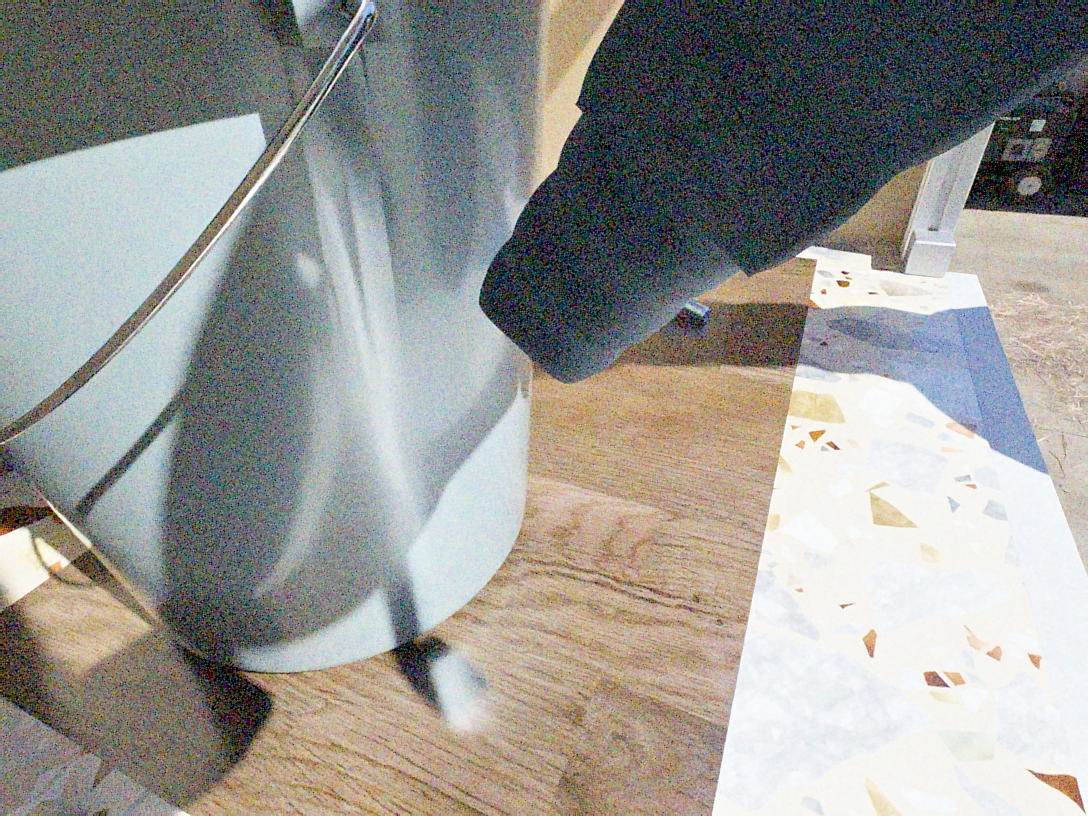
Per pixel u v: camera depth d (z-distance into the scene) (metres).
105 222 0.131
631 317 0.115
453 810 0.223
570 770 0.233
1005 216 3.103
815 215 0.076
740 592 0.299
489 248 0.195
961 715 0.246
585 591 0.303
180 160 0.128
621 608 0.293
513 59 0.174
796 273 0.632
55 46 0.111
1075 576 0.305
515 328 0.135
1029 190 3.205
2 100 0.114
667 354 0.499
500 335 0.221
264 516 0.196
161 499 0.186
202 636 0.245
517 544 0.330
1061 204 3.227
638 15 0.071
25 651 0.287
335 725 0.251
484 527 0.268
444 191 0.168
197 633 0.245
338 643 0.250
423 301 0.180
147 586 0.226
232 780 0.235
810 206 0.075
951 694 0.254
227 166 0.132
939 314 0.543
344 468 0.195
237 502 0.190
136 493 0.184
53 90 0.115
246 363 0.161
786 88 0.068
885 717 0.246
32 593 0.315
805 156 0.072
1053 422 1.658
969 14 0.055
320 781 0.233
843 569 0.309
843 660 0.268
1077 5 0.051
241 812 0.225
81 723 0.256
